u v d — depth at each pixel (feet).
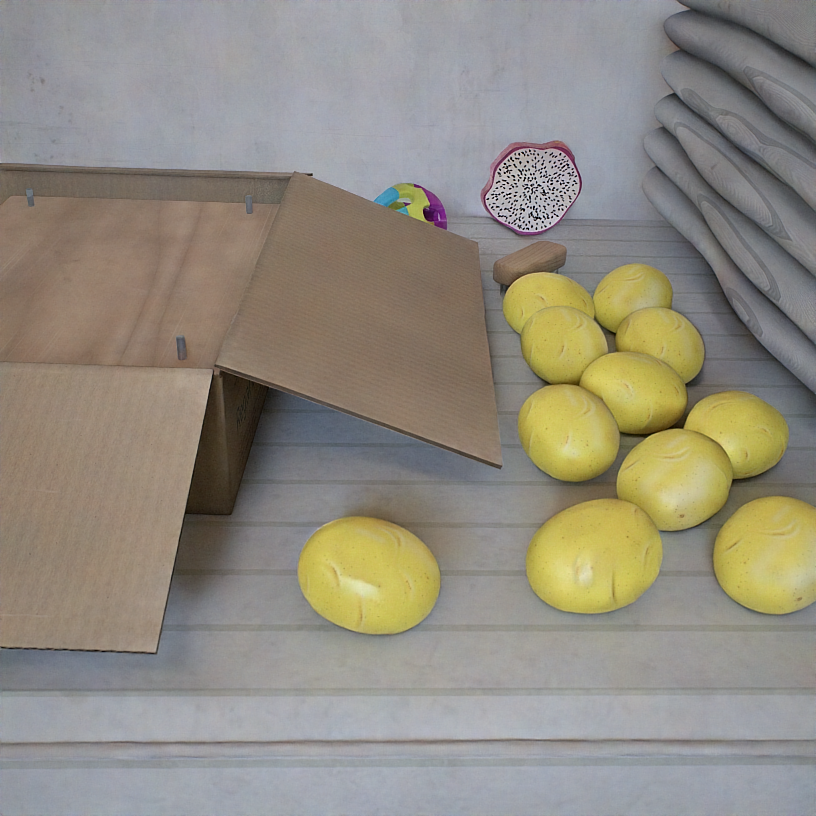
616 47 3.940
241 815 1.777
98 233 2.885
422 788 1.753
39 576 1.730
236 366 2.042
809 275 2.375
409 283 2.782
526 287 2.919
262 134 4.061
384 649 1.858
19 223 2.938
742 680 1.815
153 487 1.851
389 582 1.790
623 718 1.752
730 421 2.276
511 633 1.905
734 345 3.031
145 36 3.865
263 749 1.694
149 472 1.873
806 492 2.351
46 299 2.475
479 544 2.142
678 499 2.089
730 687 1.799
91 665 1.801
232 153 4.095
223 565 2.056
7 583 1.720
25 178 3.213
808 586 1.874
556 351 2.660
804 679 1.822
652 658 1.858
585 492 2.324
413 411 2.170
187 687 1.762
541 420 2.293
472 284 2.966
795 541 1.885
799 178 2.263
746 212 2.569
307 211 2.929
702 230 3.030
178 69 3.928
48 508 1.817
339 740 1.718
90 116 4.005
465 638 1.890
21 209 3.044
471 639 1.888
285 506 2.242
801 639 1.914
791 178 2.307
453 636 1.893
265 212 3.085
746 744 1.731
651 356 2.531
